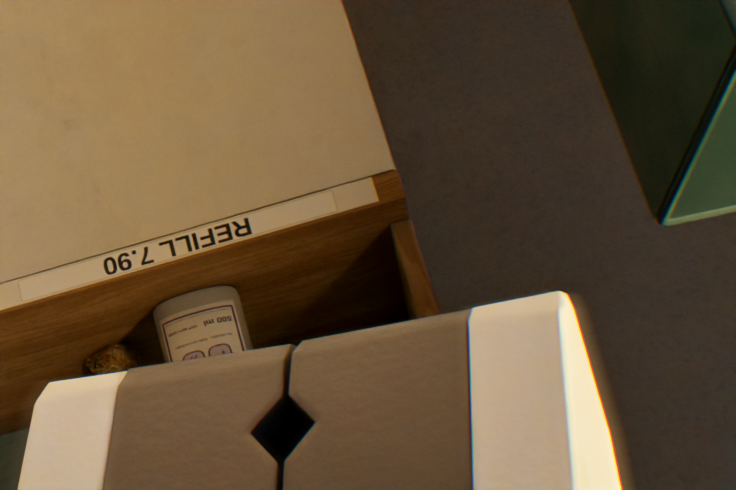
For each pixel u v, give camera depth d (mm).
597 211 2004
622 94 483
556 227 2008
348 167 1750
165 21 1864
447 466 89
